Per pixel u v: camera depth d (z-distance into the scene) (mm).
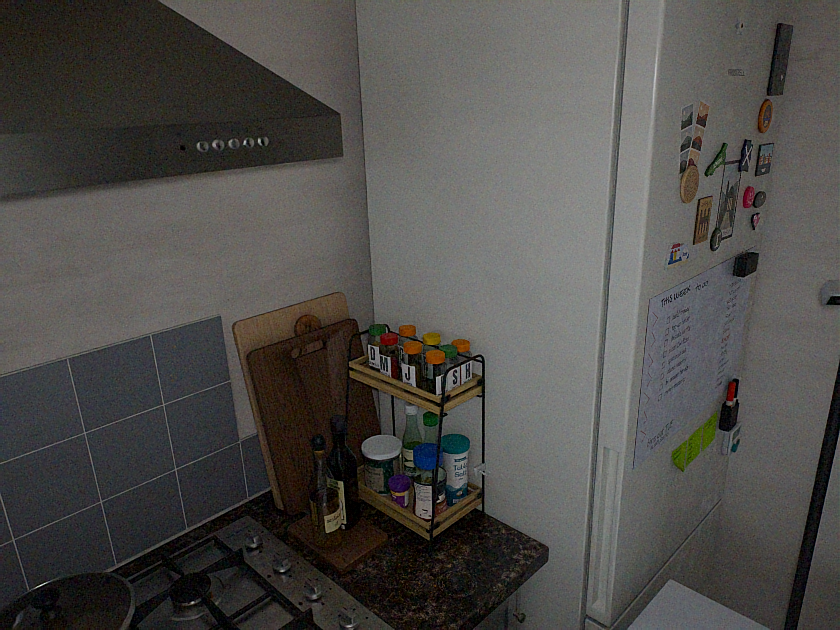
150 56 774
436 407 1226
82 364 1159
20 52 682
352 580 1234
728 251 1284
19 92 645
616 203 1012
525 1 1031
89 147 659
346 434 1441
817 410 1482
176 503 1360
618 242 1027
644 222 990
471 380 1283
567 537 1274
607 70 965
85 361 1161
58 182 645
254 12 1257
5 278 1049
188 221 1252
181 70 783
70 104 665
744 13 1087
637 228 998
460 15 1126
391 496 1381
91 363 1170
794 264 1435
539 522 1318
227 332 1368
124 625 1010
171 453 1326
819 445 1499
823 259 1392
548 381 1204
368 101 1347
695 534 1547
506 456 1335
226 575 1248
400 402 1543
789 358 1495
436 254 1324
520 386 1256
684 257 1113
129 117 691
